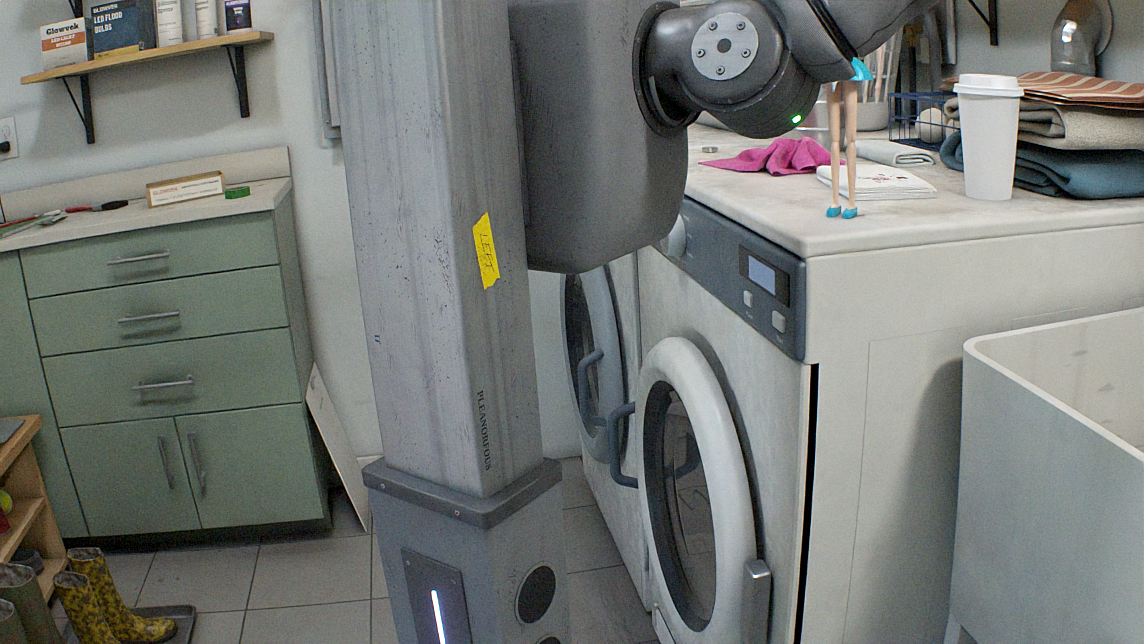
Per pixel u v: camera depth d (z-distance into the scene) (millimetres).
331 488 2523
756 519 1124
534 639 720
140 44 1935
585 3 603
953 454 984
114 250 1912
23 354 1932
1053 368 924
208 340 2015
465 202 608
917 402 952
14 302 1893
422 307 645
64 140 2120
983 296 931
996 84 954
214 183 2043
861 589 1016
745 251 1017
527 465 702
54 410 1988
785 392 964
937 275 912
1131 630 616
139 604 1941
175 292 1968
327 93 2151
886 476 973
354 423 2494
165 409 2041
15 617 1300
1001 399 812
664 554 1478
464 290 620
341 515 2368
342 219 2329
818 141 1404
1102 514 659
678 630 1360
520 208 657
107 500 2076
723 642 1148
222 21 2121
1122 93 982
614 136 638
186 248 1945
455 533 676
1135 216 946
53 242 1858
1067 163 997
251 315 2018
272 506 2159
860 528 987
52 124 2100
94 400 2000
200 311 1992
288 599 1980
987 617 868
